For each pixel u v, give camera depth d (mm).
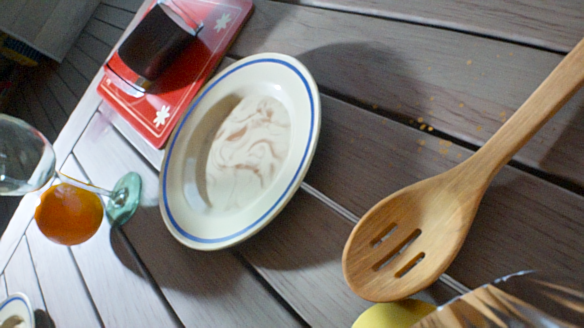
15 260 615
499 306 81
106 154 550
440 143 260
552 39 241
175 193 388
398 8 329
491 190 232
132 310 386
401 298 219
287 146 337
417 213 242
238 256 341
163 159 416
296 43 393
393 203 248
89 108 652
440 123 268
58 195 415
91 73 2924
